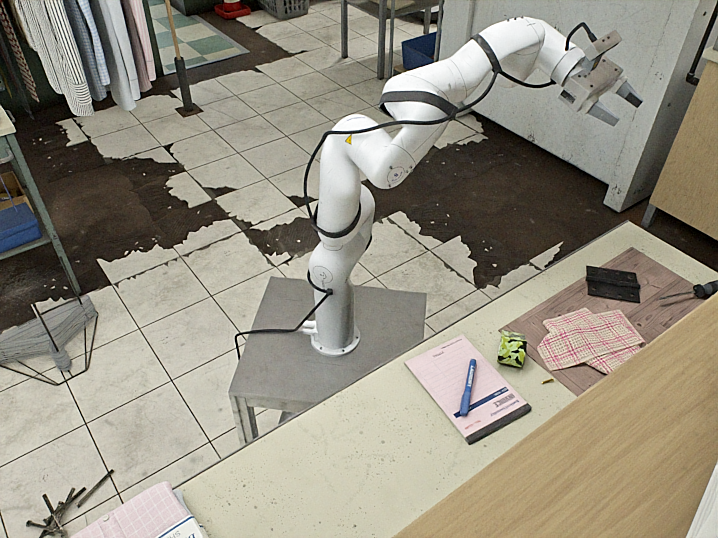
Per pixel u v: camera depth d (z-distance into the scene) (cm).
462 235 297.8
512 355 119.7
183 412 220.3
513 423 113.1
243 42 470.6
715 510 24.0
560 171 339.2
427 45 414.7
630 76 275.9
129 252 286.7
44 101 387.2
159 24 496.7
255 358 148.6
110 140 360.9
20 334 236.8
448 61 113.1
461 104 374.3
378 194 322.1
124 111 387.4
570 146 319.3
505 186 328.0
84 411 220.4
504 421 112.3
